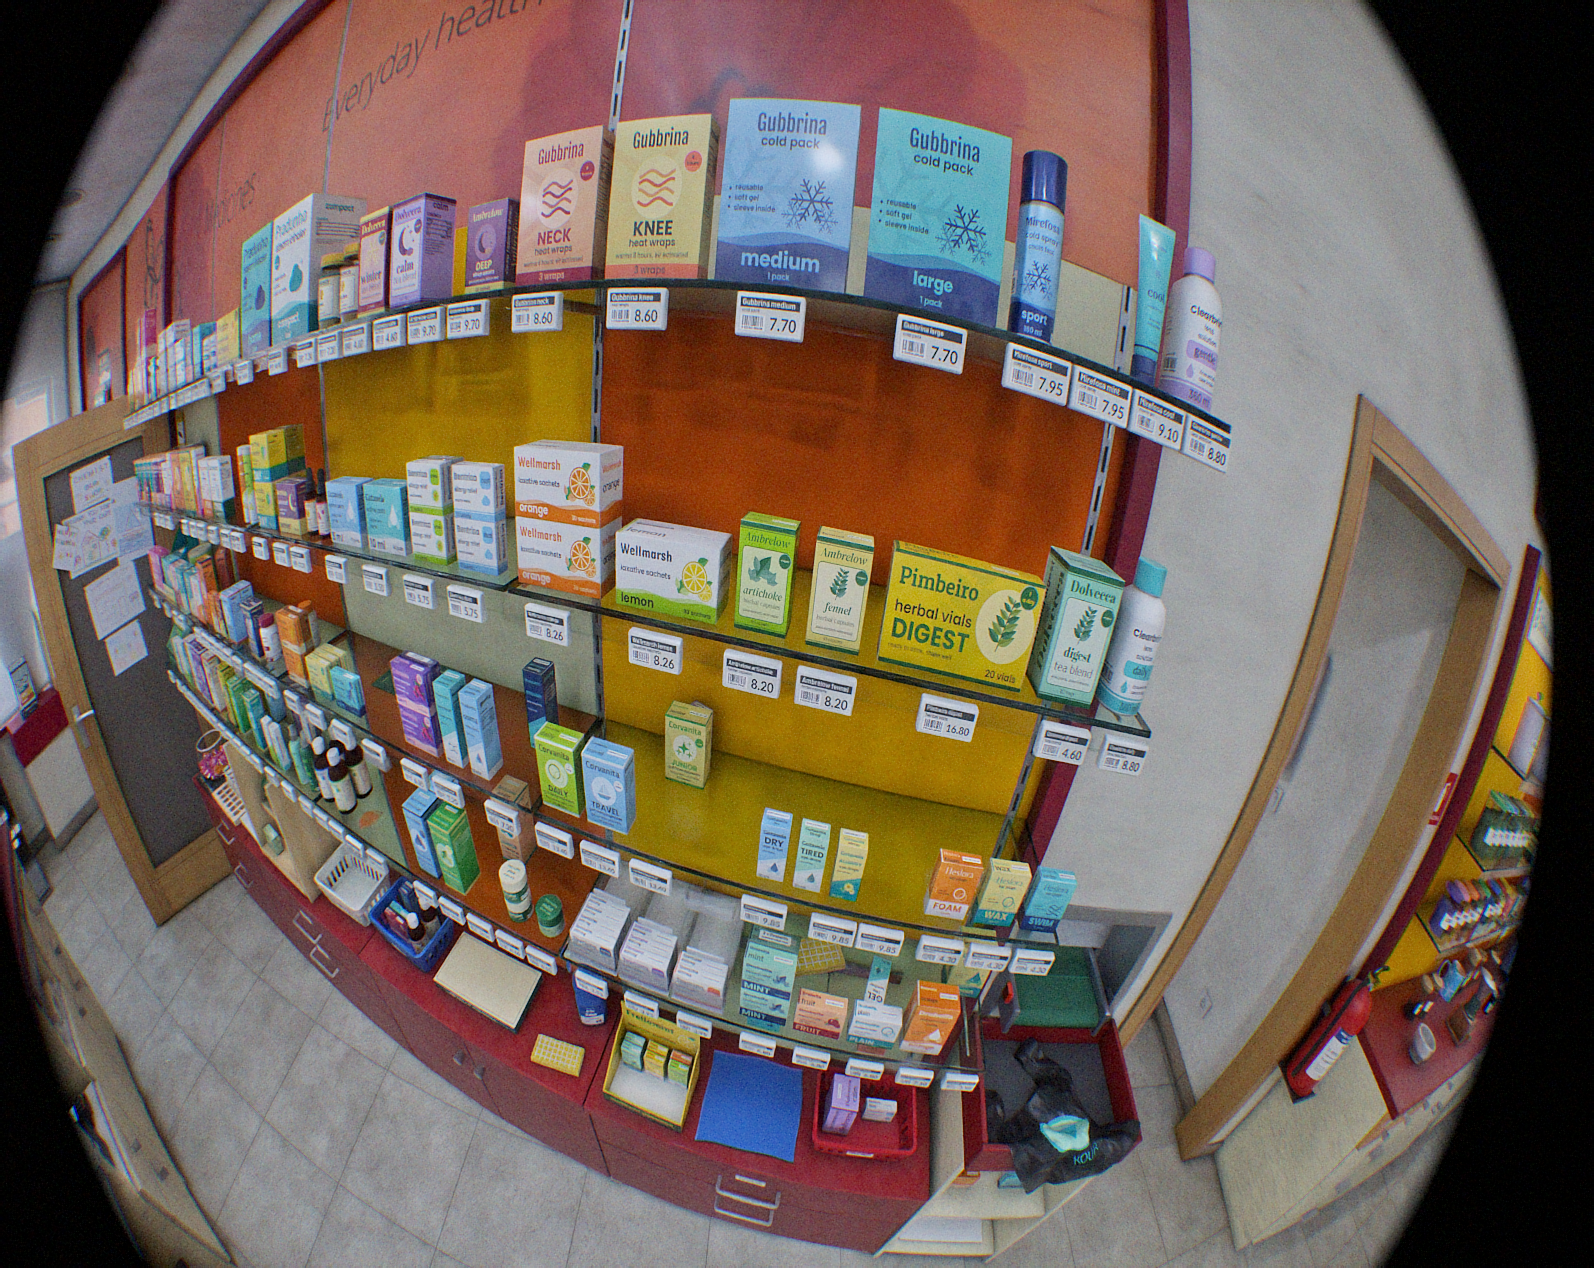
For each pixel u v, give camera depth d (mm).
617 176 434
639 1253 1118
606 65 565
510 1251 1012
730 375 707
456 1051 1160
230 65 534
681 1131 997
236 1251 513
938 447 681
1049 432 636
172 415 1027
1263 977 1190
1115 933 1011
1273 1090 993
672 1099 1057
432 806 892
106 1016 625
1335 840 983
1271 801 1368
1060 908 616
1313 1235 633
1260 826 1419
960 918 656
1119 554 630
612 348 724
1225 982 1405
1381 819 779
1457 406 308
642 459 775
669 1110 1033
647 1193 1221
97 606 866
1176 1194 1102
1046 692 524
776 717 876
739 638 562
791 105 385
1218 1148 1157
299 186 686
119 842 986
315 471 934
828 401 693
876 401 679
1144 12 365
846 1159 973
